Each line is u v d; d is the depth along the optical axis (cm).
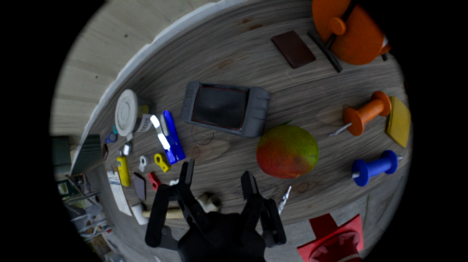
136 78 33.9
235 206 32.5
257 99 26.6
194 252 6.6
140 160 40.7
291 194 28.3
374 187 20.1
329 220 33.8
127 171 46.7
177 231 149.6
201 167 35.1
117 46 21.9
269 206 12.9
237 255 7.4
